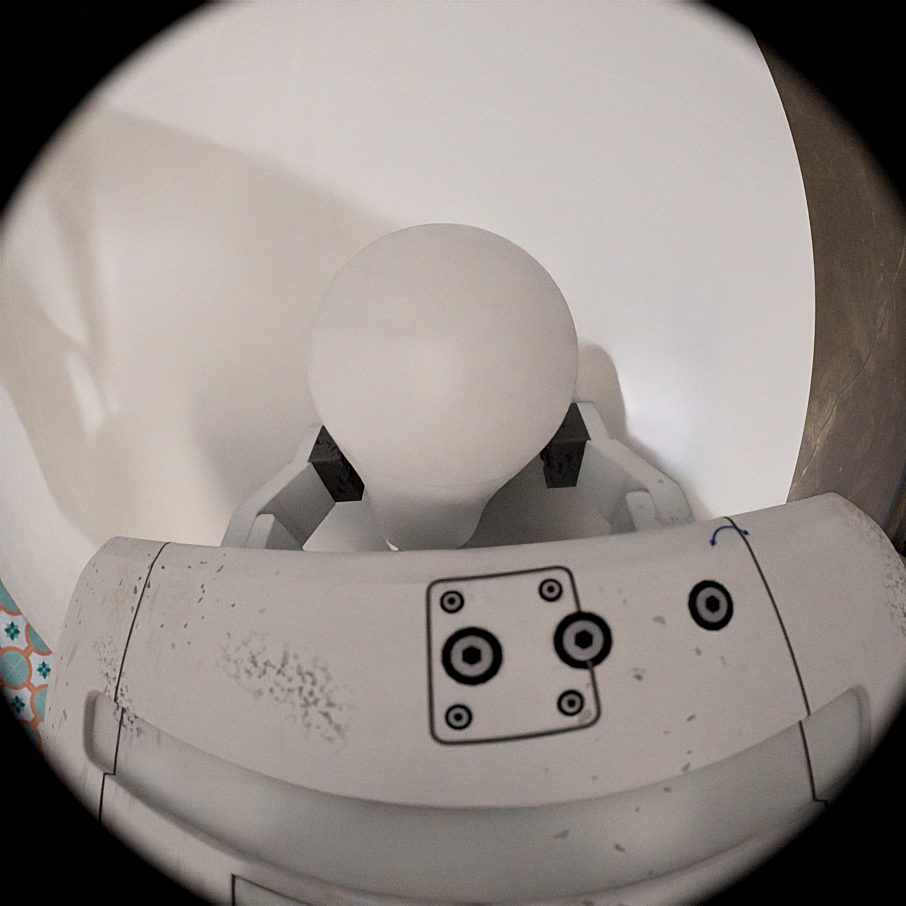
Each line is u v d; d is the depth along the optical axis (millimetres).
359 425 54
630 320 99
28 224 64
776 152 65
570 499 123
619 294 96
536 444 62
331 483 89
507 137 77
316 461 83
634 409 110
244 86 63
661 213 84
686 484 121
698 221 83
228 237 87
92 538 143
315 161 79
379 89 69
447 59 64
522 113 73
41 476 126
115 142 61
